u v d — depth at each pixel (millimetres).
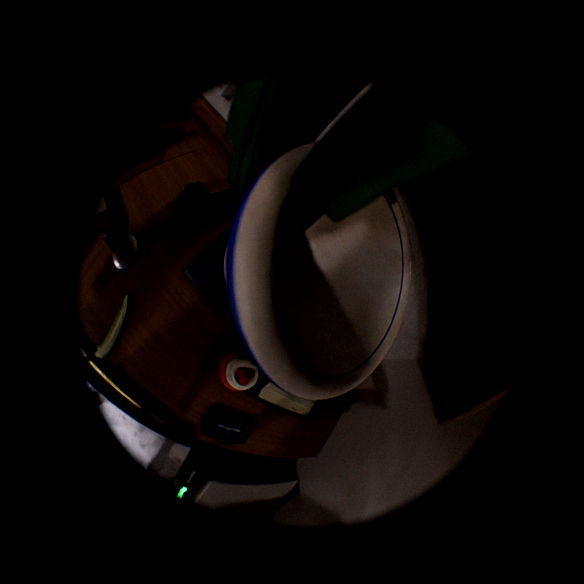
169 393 165
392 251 98
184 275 221
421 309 391
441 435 223
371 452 351
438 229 221
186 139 148
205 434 181
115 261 101
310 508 191
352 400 607
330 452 434
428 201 194
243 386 220
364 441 412
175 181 173
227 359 226
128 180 80
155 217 160
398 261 98
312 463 412
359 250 112
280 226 51
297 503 225
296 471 393
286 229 50
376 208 82
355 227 102
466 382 164
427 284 329
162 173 140
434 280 308
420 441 267
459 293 272
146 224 147
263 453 276
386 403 501
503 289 67
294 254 140
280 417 342
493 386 59
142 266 153
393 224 86
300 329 94
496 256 75
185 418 172
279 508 205
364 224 97
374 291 110
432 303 353
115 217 51
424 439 262
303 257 141
